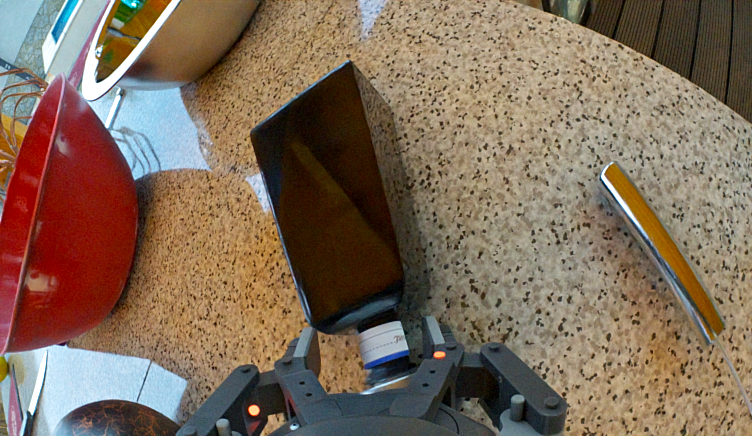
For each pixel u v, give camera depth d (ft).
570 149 0.672
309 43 1.081
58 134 0.841
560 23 0.728
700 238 0.508
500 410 0.469
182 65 1.127
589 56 0.683
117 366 1.228
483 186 0.744
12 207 1.249
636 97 0.618
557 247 0.650
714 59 2.748
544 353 0.621
